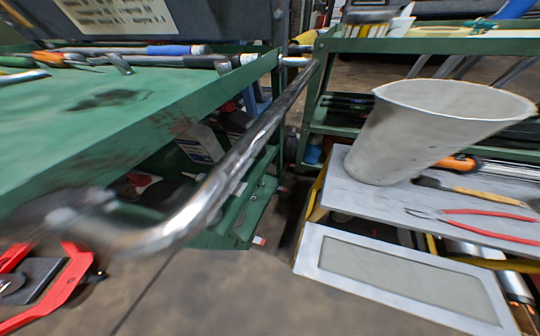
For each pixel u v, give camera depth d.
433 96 0.314
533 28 0.493
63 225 0.076
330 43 0.365
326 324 0.556
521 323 0.531
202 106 0.163
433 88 0.305
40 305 0.556
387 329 0.542
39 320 0.589
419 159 0.281
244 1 0.260
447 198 0.381
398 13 2.042
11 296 0.617
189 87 0.232
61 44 0.461
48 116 0.180
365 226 0.794
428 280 0.444
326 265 0.478
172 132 0.140
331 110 0.754
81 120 0.170
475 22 0.468
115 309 0.603
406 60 2.958
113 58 0.265
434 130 0.222
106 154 0.101
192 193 0.087
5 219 0.070
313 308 0.586
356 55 3.375
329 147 0.850
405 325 0.547
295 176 1.042
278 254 0.718
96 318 0.587
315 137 0.710
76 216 0.079
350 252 0.501
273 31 0.283
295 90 0.190
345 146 0.533
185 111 0.146
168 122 0.134
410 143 0.257
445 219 0.336
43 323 0.583
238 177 0.103
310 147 0.770
